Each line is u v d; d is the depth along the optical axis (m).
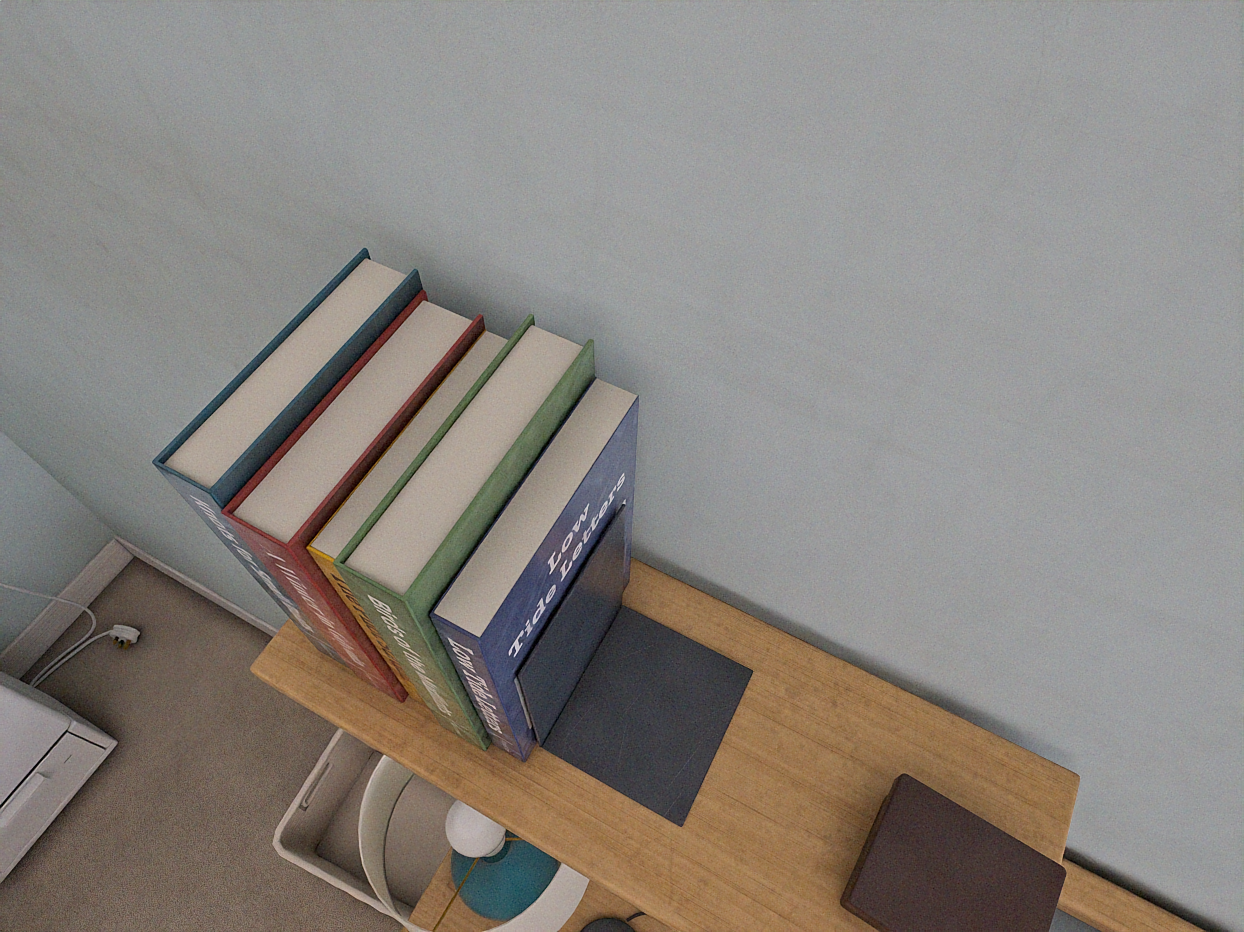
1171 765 0.433
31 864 1.618
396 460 0.341
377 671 0.436
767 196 0.280
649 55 0.261
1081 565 0.346
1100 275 0.243
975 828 0.414
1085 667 0.402
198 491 0.319
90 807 1.674
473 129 0.324
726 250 0.308
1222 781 0.420
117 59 0.408
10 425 1.441
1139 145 0.211
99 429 1.102
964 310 0.276
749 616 0.515
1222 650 0.344
